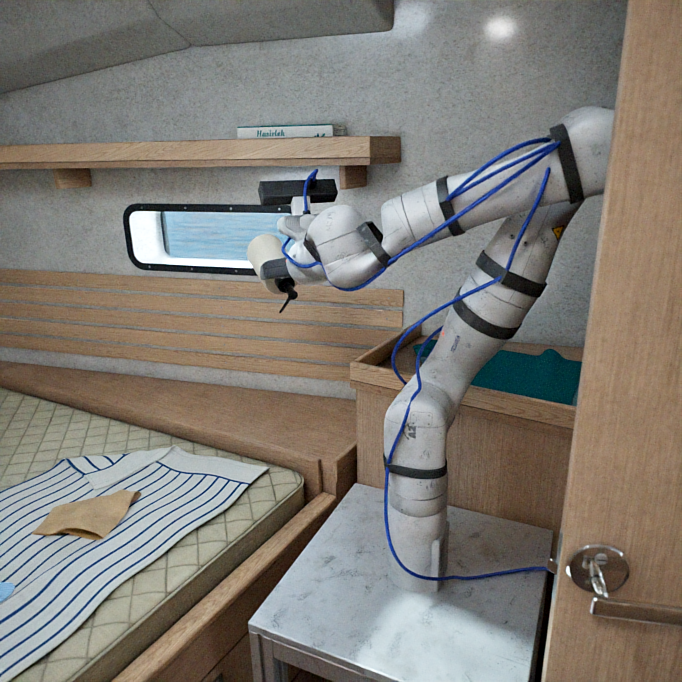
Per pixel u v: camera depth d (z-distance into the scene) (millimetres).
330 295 1484
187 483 1161
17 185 1674
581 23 1139
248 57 1355
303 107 1355
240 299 1576
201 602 942
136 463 1231
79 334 1779
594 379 573
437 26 1216
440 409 794
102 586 889
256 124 1402
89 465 1225
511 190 637
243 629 1005
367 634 813
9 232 1740
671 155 494
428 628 821
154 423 1422
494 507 1092
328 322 1512
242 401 1571
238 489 1135
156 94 1454
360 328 1497
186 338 1664
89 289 1720
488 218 666
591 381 574
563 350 1321
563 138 600
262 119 1394
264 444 1272
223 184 1480
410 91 1274
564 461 989
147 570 931
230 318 1606
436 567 871
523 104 1216
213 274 1576
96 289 1712
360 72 1292
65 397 1571
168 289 1627
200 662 916
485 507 1103
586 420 589
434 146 1297
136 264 1634
